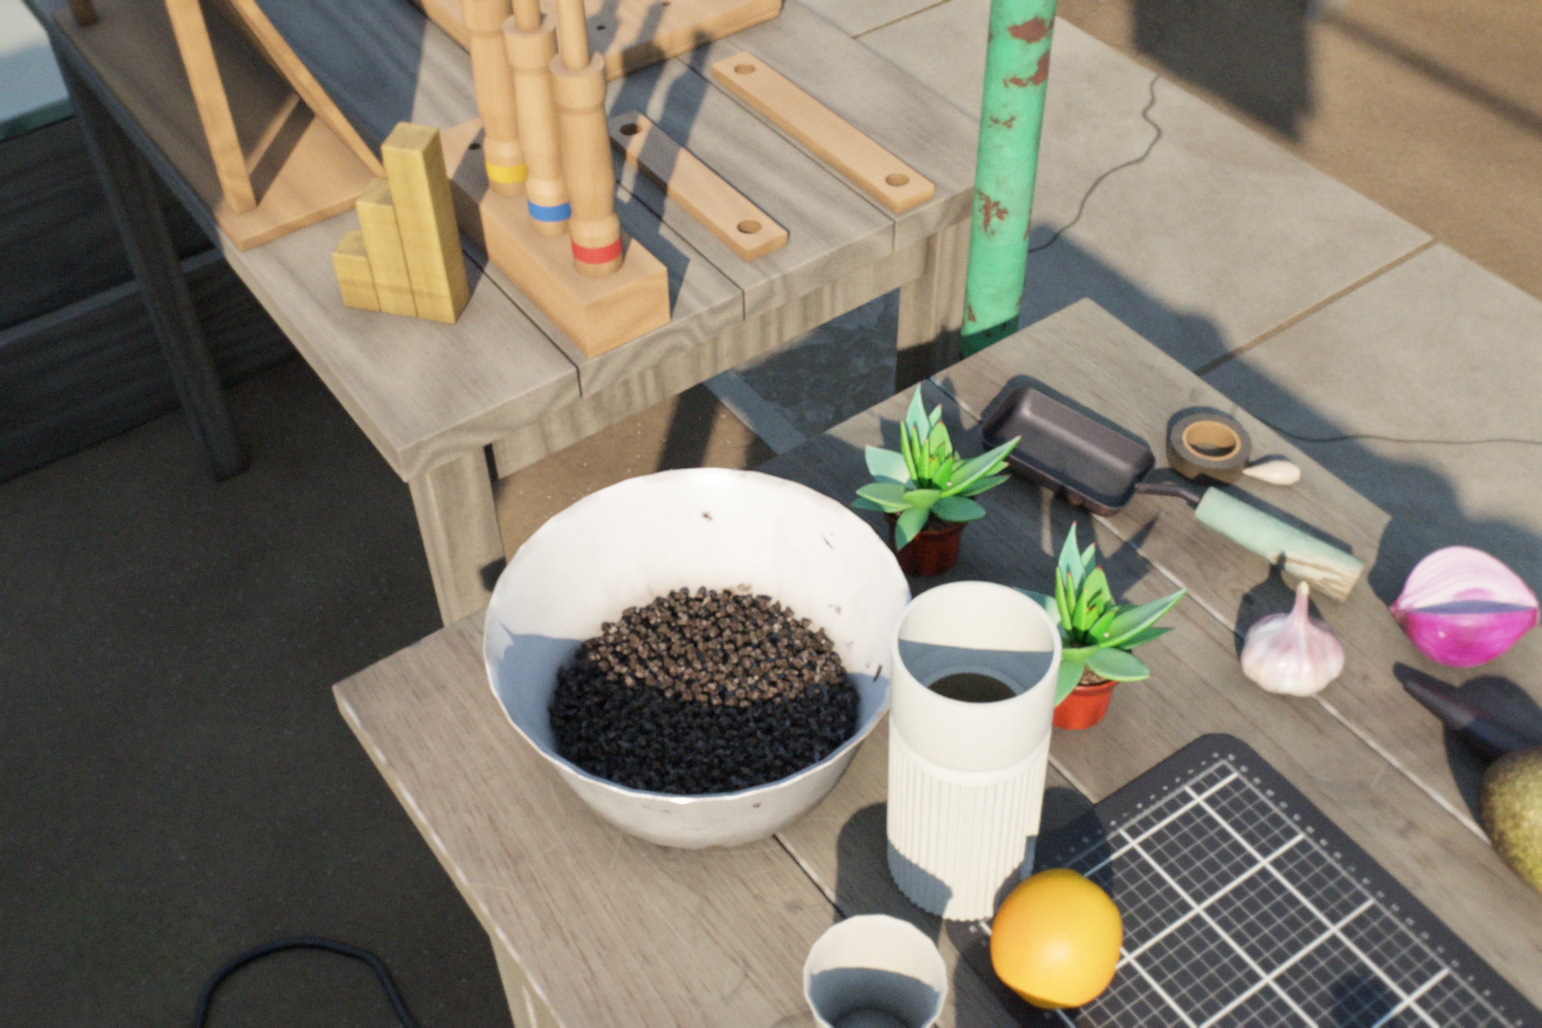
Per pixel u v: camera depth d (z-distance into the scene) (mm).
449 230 1153
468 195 1223
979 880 839
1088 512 1078
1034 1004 806
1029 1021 824
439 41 1477
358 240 1185
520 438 1222
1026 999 805
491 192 1223
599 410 1256
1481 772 924
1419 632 952
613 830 911
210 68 1189
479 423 1132
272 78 1417
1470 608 951
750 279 1223
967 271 1315
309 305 1214
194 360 2031
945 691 832
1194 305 2378
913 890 864
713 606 1001
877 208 1286
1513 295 2378
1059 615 917
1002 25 1142
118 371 2179
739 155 1338
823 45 1456
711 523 990
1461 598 959
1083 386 1161
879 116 1374
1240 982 836
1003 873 840
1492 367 2269
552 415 1228
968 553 1051
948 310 1427
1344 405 2221
